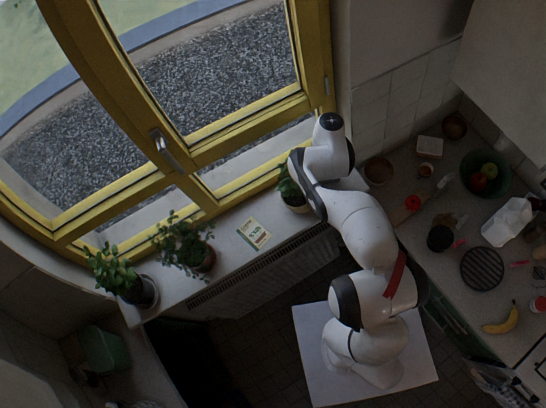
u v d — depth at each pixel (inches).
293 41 32.26
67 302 22.36
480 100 38.41
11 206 14.97
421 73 45.64
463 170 56.86
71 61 16.32
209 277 37.33
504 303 45.53
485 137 62.55
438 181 56.52
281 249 50.55
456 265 48.29
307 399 55.21
